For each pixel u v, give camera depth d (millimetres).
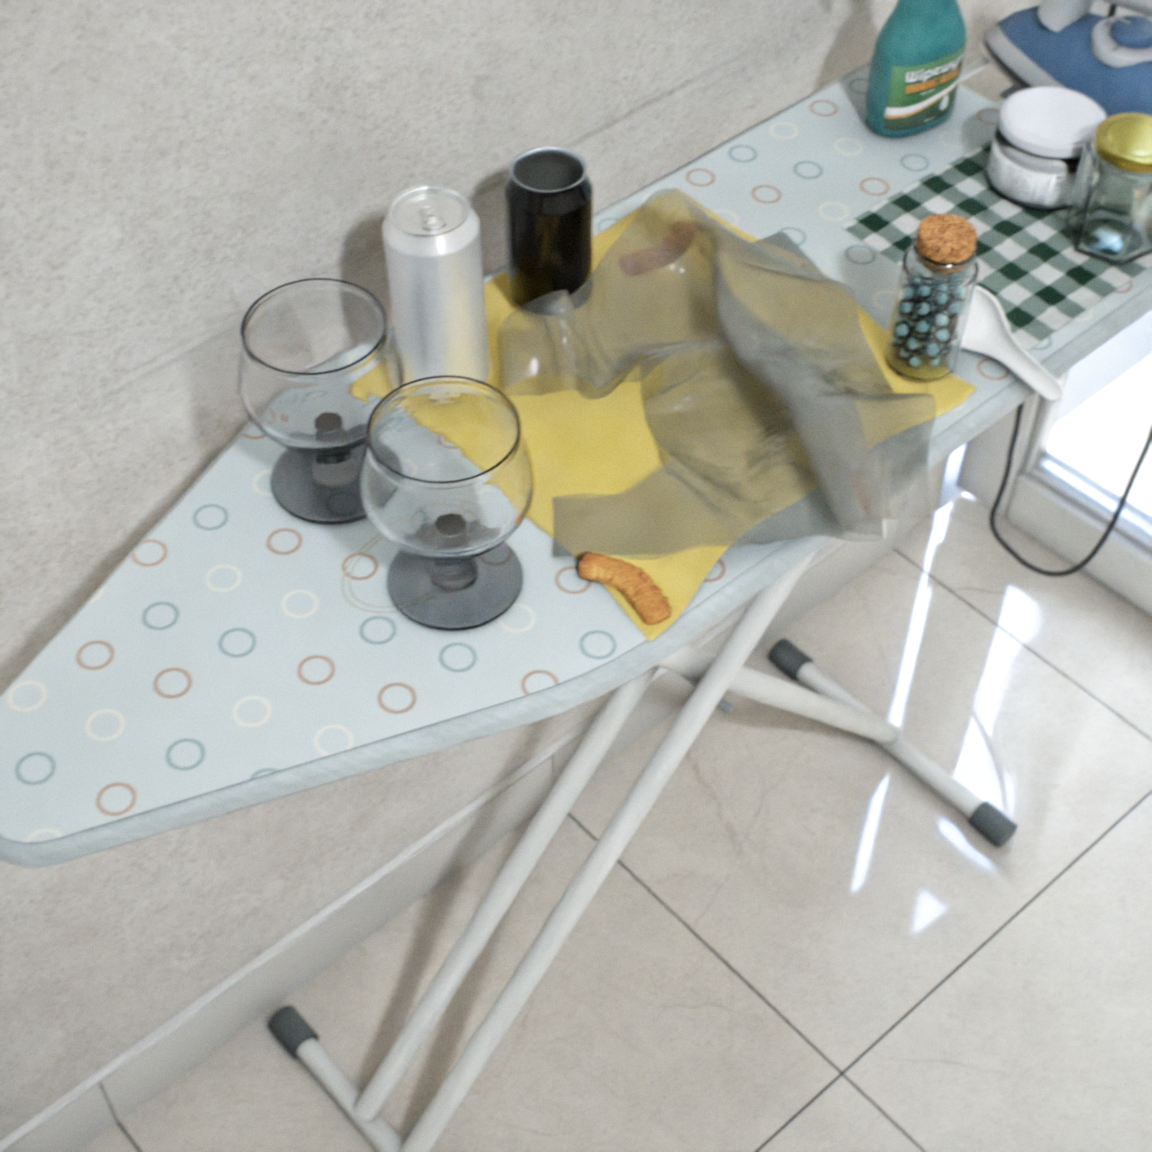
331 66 1233
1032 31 1573
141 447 1322
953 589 2334
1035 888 2040
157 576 1206
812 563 2237
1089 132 1427
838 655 2261
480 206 1425
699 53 1502
